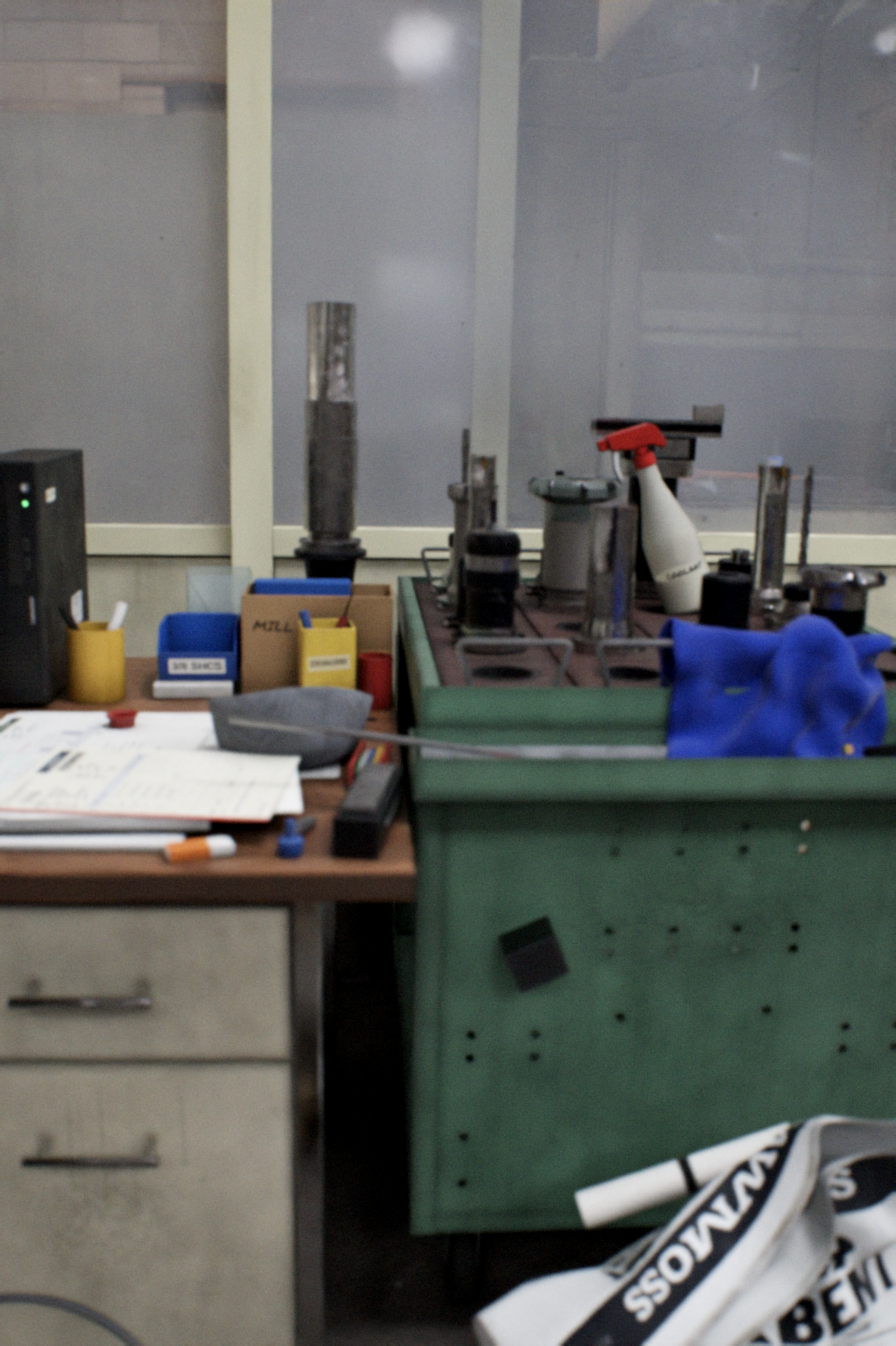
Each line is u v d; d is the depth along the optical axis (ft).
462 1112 4.751
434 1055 4.676
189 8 20.665
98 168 12.684
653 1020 4.717
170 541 7.541
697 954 4.665
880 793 4.160
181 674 5.654
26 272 12.868
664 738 4.439
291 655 5.658
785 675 4.358
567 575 5.984
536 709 4.401
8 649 5.320
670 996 4.698
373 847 3.748
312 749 4.499
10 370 13.084
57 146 12.605
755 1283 3.688
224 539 7.561
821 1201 3.771
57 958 3.777
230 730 4.520
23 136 12.558
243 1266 4.073
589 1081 4.758
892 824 4.600
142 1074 3.886
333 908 6.684
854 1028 4.788
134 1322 4.097
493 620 5.079
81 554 6.109
